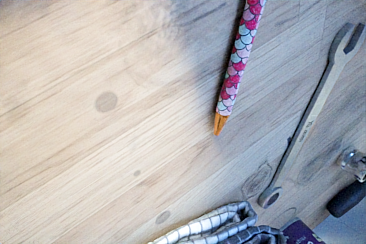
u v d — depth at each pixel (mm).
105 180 181
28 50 118
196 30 157
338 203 483
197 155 219
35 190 156
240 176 274
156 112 173
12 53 115
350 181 501
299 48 216
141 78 154
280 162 306
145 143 182
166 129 186
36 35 116
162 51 152
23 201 156
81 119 148
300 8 193
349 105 323
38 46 119
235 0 160
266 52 198
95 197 184
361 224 546
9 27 110
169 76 164
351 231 542
